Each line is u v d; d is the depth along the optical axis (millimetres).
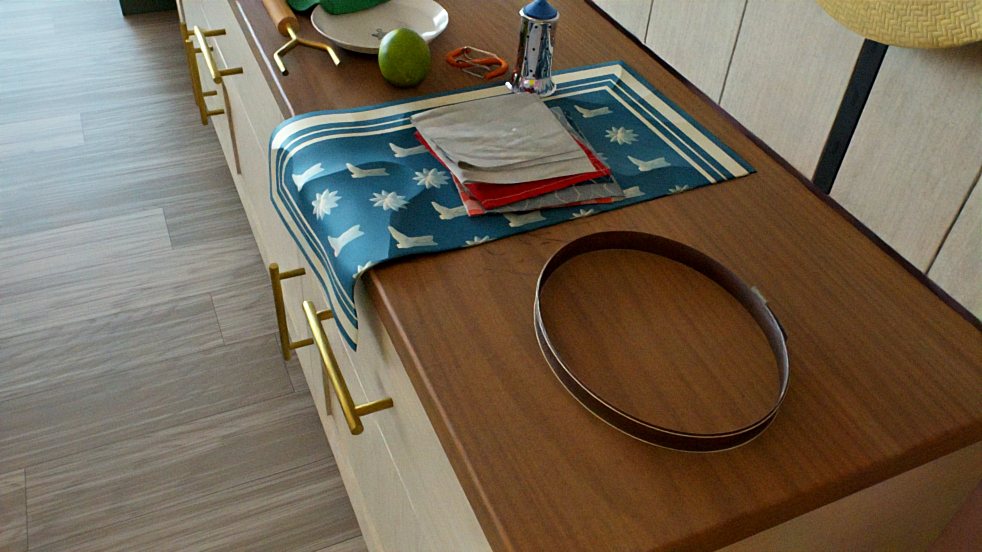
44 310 1531
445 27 962
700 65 912
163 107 2081
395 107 864
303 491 1274
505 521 509
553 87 905
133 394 1396
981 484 724
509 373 600
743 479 542
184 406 1383
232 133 1579
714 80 896
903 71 674
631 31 1020
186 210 1776
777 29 793
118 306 1549
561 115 852
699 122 882
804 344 639
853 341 645
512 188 751
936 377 621
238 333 1515
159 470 1288
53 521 1213
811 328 653
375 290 671
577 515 515
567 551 496
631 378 603
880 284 698
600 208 755
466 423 564
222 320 1537
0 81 2130
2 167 1854
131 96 2112
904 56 670
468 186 748
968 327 665
